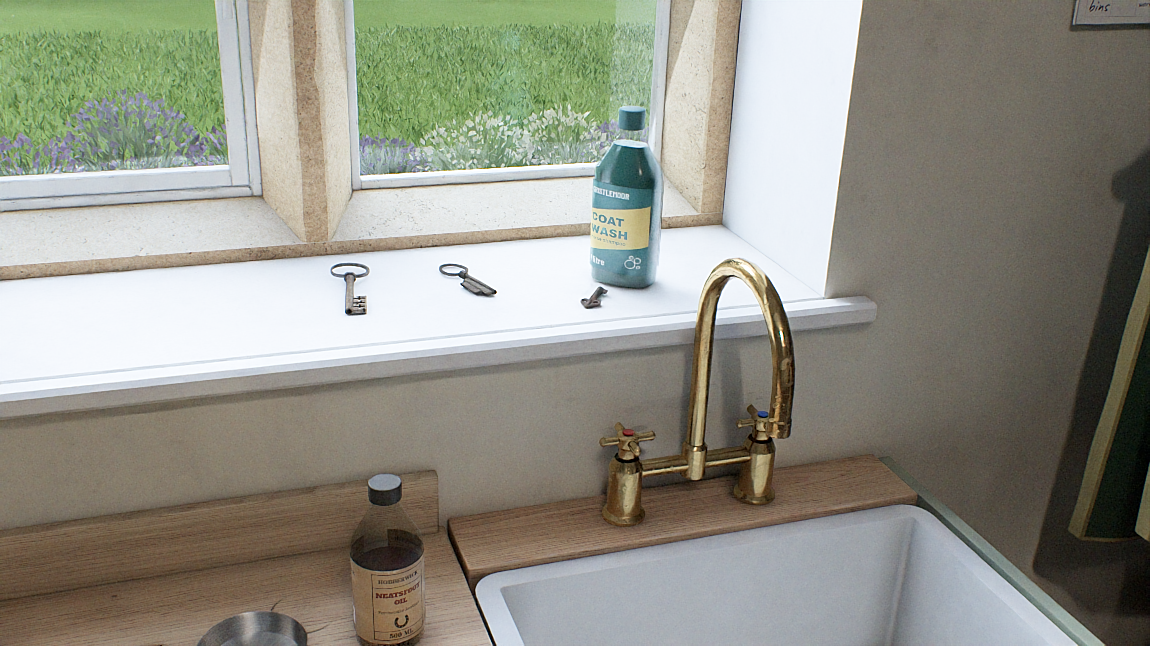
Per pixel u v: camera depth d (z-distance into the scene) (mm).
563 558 1336
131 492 1254
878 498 1467
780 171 1528
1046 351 1616
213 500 1283
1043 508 1742
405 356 1260
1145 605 1918
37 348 1236
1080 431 1702
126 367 1201
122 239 1465
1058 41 1416
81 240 1452
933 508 1471
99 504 1247
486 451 1381
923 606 1445
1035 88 1433
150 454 1244
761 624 1439
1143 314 1355
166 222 1495
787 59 1481
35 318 1308
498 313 1369
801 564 1423
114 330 1286
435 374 1318
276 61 1443
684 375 1431
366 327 1318
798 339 1466
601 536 1367
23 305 1341
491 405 1358
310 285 1430
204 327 1302
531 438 1394
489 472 1394
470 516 1396
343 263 1474
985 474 1673
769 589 1421
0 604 1227
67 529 1224
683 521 1403
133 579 1272
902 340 1523
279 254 1512
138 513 1253
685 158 1689
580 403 1397
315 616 1227
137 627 1200
